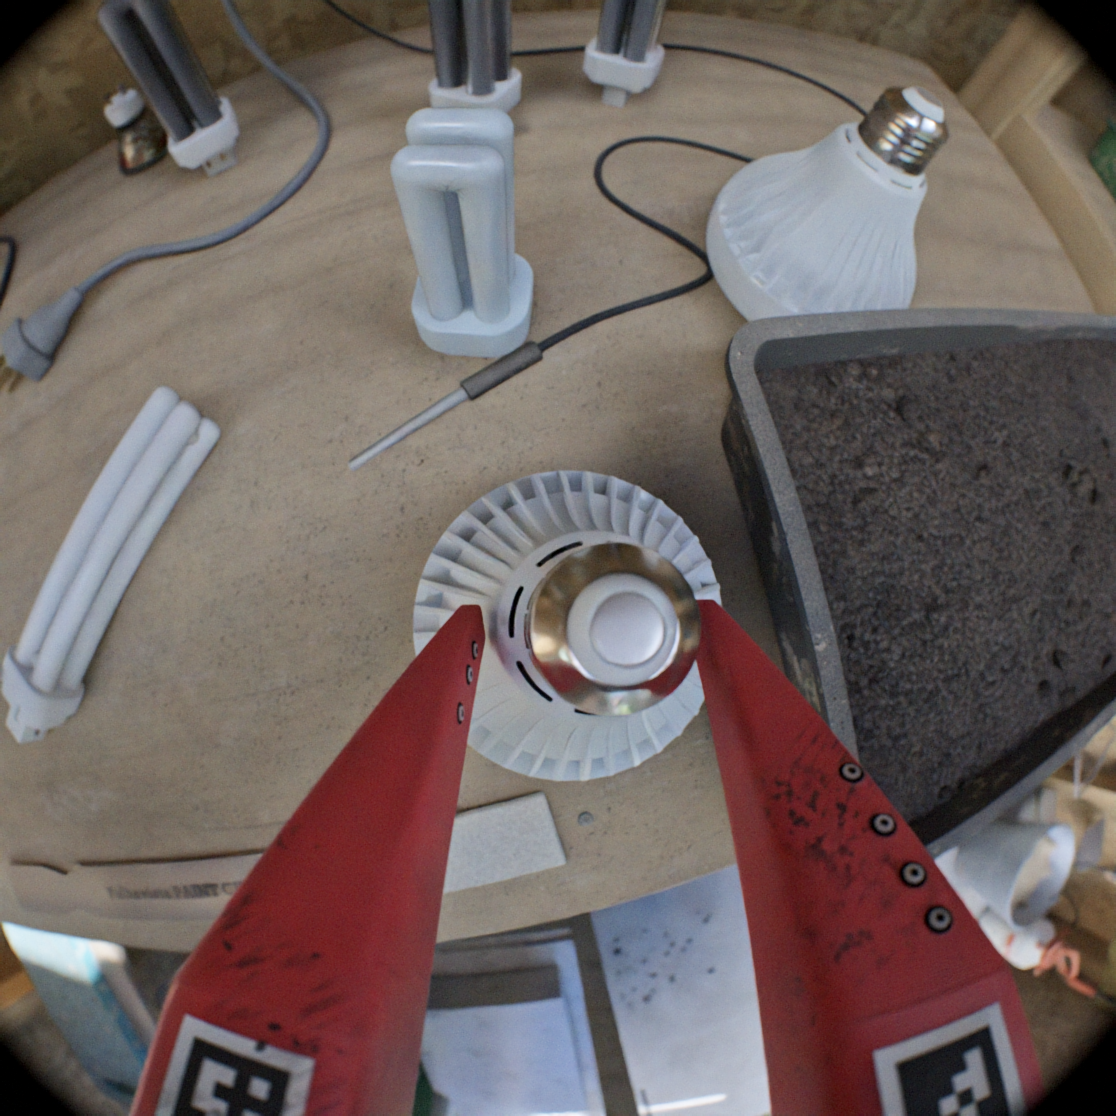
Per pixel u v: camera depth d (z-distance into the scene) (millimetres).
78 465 180
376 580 182
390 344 193
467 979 731
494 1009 649
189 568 178
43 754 162
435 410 184
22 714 136
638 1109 349
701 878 996
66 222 198
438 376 192
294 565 181
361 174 205
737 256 171
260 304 194
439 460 188
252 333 192
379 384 191
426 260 126
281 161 205
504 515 133
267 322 193
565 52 225
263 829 167
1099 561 153
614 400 195
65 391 184
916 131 100
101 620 162
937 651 146
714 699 83
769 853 53
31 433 181
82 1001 379
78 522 148
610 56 182
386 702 77
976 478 156
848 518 151
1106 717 133
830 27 301
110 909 151
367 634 179
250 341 191
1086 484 155
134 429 154
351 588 181
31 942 385
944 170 233
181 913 155
